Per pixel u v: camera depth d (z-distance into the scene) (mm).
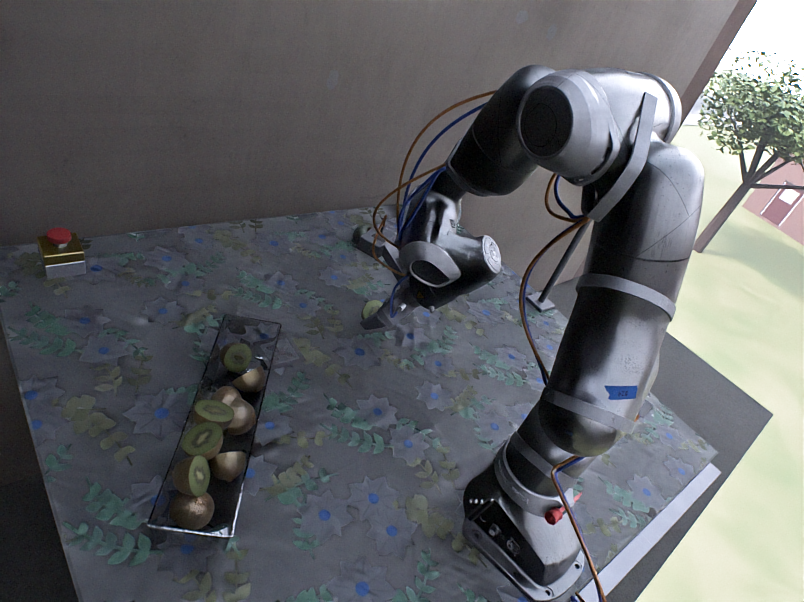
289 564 712
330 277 1236
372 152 1581
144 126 1101
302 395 944
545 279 3193
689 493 1047
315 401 942
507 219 2394
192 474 674
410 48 1417
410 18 1353
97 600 611
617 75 542
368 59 1354
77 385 822
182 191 1259
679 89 2674
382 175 1675
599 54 2008
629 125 532
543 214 2598
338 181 1569
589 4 1774
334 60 1293
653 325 580
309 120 1362
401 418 972
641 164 520
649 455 1094
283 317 1084
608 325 587
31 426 748
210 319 1018
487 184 716
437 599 735
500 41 1619
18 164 991
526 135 554
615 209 552
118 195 1162
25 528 1423
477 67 1630
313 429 895
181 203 1278
